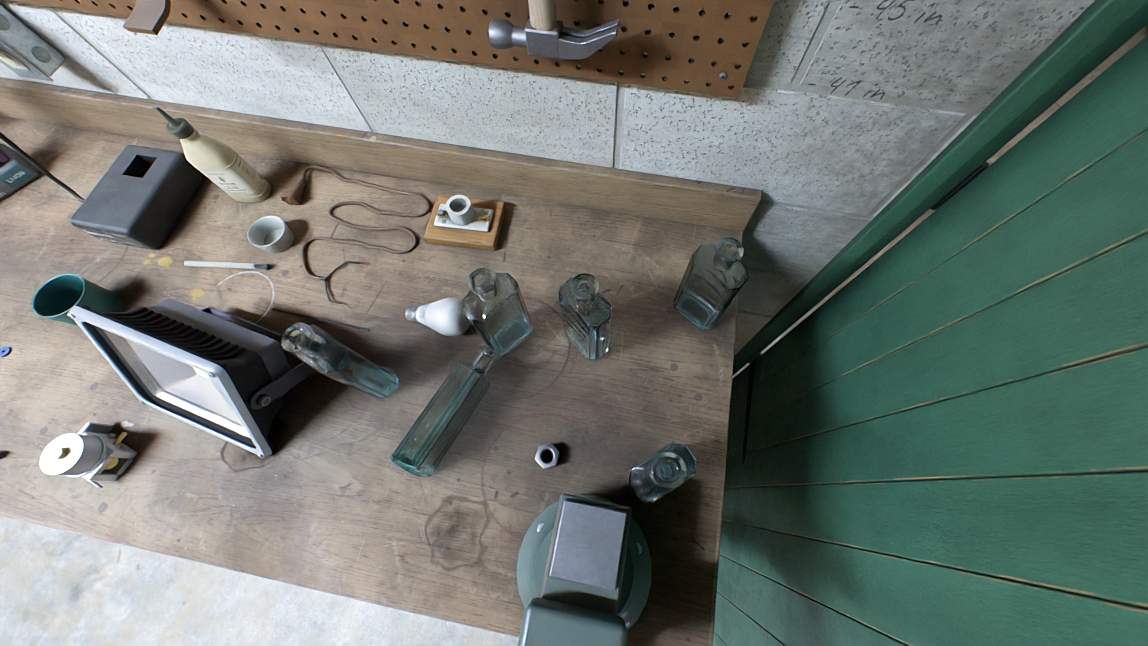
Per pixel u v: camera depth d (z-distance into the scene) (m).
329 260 0.723
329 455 0.606
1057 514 0.380
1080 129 0.433
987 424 0.469
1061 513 0.377
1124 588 0.323
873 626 0.578
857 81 0.482
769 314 1.050
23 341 0.672
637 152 0.646
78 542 1.375
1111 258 0.379
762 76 0.501
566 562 0.448
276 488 0.590
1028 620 0.385
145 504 0.584
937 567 0.495
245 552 0.561
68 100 0.759
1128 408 0.344
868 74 0.476
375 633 1.280
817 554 0.752
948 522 0.493
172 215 0.737
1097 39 0.392
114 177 0.716
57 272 0.718
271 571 0.553
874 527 0.617
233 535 0.569
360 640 1.274
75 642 1.276
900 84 0.479
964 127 0.511
